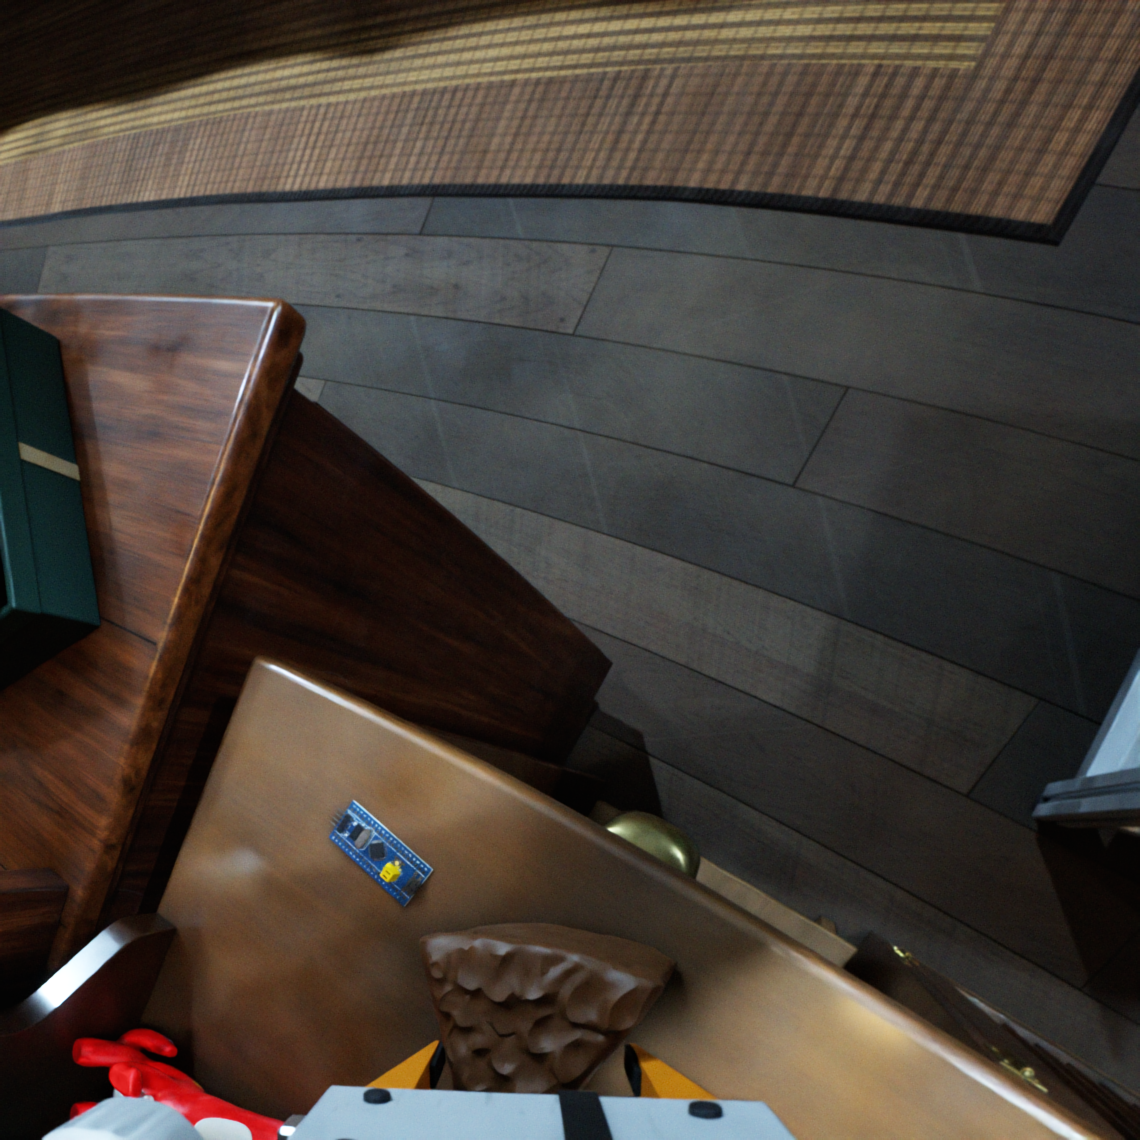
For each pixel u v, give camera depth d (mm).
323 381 1157
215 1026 427
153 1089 384
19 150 1583
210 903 415
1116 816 471
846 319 670
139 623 366
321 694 343
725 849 878
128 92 1314
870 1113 213
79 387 369
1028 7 485
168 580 348
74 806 426
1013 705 642
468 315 967
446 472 1046
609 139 780
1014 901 668
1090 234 511
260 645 421
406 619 504
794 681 789
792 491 748
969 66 531
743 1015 238
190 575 342
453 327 987
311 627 441
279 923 383
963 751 681
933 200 585
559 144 821
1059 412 564
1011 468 602
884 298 641
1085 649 590
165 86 1246
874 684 731
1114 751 519
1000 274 568
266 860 382
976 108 538
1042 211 528
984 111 535
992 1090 188
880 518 694
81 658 402
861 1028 212
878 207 619
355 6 957
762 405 749
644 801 941
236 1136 370
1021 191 535
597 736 970
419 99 930
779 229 690
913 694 705
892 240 622
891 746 730
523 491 973
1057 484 579
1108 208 496
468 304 964
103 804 408
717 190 718
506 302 926
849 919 788
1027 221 538
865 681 736
